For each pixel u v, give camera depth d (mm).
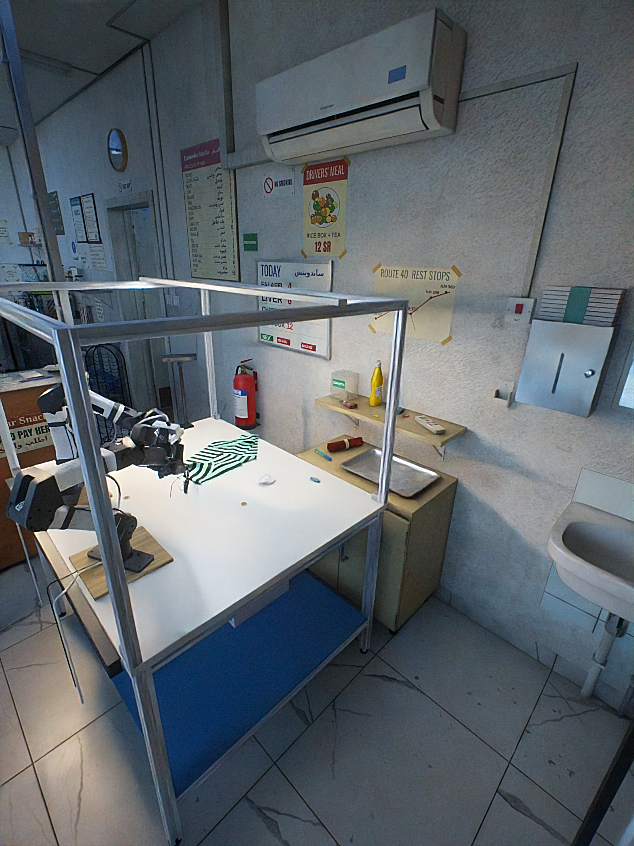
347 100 1533
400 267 1801
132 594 1094
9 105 3923
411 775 1401
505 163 1416
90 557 1204
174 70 2565
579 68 1218
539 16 1252
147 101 2847
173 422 4321
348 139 1646
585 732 1546
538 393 1423
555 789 1374
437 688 1690
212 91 2368
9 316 848
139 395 4475
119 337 680
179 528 1365
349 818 1288
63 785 1348
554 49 1247
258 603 1737
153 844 1219
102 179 3682
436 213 1630
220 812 1294
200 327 782
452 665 1789
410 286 1791
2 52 1651
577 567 1213
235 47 2157
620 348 1320
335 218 1981
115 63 2980
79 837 1229
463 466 1834
